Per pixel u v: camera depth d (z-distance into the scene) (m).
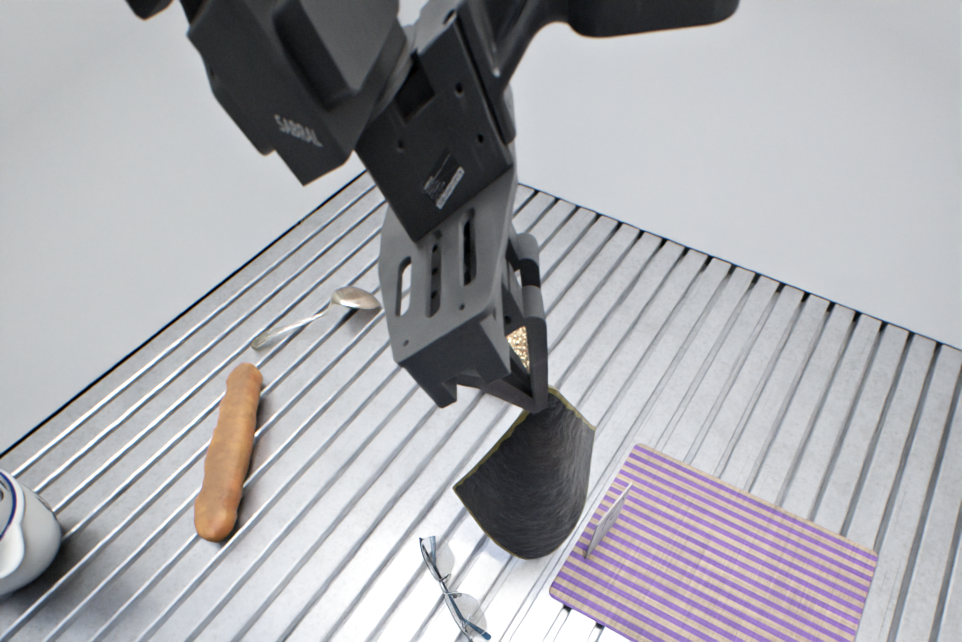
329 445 0.474
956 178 0.434
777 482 0.462
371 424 0.475
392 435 0.470
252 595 0.400
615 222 0.617
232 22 0.094
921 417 0.501
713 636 0.396
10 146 0.358
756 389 0.525
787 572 0.422
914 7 0.371
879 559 0.432
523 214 0.618
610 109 0.524
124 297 0.472
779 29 0.415
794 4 0.399
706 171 0.526
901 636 0.402
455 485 0.360
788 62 0.428
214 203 0.502
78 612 0.393
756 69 0.442
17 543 0.342
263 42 0.096
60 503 0.429
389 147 0.129
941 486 0.465
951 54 0.380
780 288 0.720
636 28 0.104
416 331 0.138
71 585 0.398
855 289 0.546
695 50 0.452
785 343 0.543
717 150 0.506
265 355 0.507
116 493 0.437
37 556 0.369
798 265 0.555
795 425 0.491
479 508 0.362
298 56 0.099
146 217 0.455
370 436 0.473
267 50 0.097
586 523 0.437
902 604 0.419
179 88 0.429
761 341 0.538
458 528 0.431
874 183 0.465
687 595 0.410
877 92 0.416
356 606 0.411
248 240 0.553
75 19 0.355
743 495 0.453
